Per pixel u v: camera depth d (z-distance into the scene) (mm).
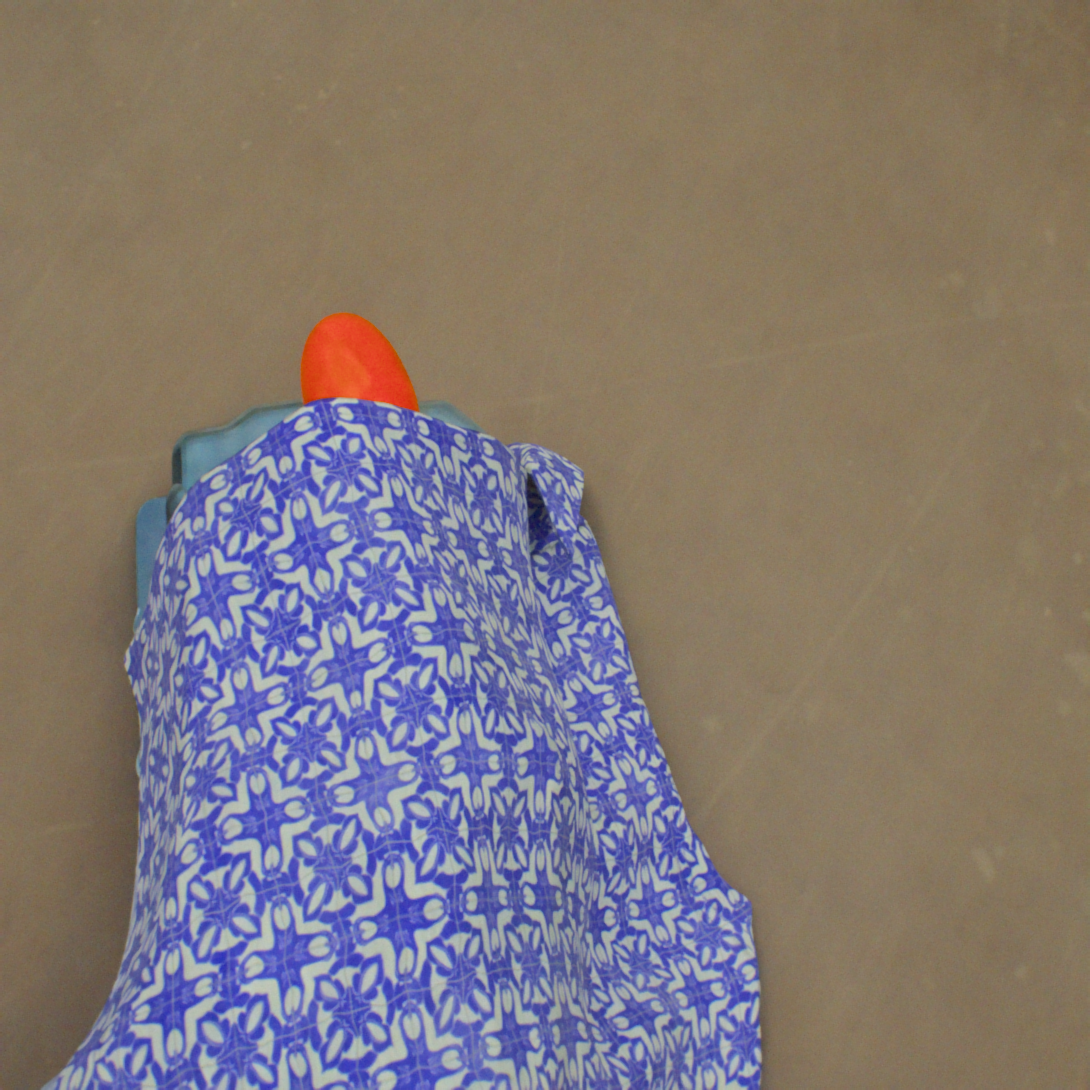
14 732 824
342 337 717
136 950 647
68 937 784
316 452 674
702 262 954
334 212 958
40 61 993
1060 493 903
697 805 823
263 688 652
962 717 848
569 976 670
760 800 825
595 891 752
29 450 887
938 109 1006
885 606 871
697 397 918
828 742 839
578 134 988
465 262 947
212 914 610
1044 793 833
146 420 898
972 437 915
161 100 985
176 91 988
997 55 1026
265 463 681
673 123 994
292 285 936
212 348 918
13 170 960
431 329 928
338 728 638
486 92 997
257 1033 595
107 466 885
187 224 950
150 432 895
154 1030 595
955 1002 789
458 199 965
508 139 984
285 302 932
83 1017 770
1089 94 1016
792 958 794
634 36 1020
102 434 893
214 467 697
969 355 936
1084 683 858
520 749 670
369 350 717
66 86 986
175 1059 590
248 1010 597
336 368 711
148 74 992
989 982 794
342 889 609
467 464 739
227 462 693
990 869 816
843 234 966
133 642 753
